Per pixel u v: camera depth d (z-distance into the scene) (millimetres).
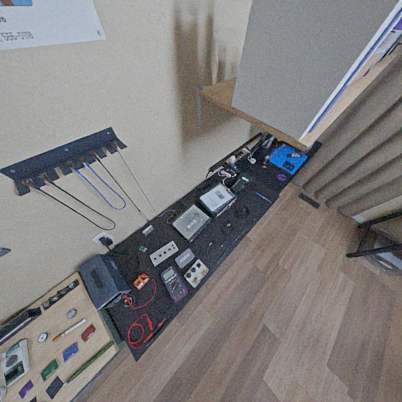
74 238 668
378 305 1498
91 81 375
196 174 1115
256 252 1727
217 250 950
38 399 571
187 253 900
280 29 298
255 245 1772
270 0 284
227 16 515
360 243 1710
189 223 964
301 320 1401
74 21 300
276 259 1695
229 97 519
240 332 1332
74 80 353
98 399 1090
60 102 360
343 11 235
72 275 802
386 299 1530
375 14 218
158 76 481
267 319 1393
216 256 930
